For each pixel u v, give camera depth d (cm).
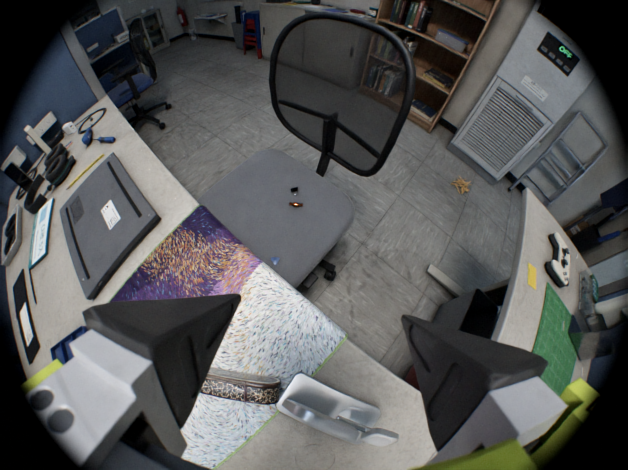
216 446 20.4
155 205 35.5
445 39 107.6
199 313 5.7
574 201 104.3
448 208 131.3
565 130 79.1
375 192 130.9
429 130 161.7
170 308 5.4
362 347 94.3
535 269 35.4
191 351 5.0
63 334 22.5
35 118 31.5
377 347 94.5
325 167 83.0
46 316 22.7
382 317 100.7
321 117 60.3
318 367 27.0
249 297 30.4
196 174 128.5
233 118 153.5
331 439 22.5
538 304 31.9
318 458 21.0
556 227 42.2
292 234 65.7
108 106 52.1
